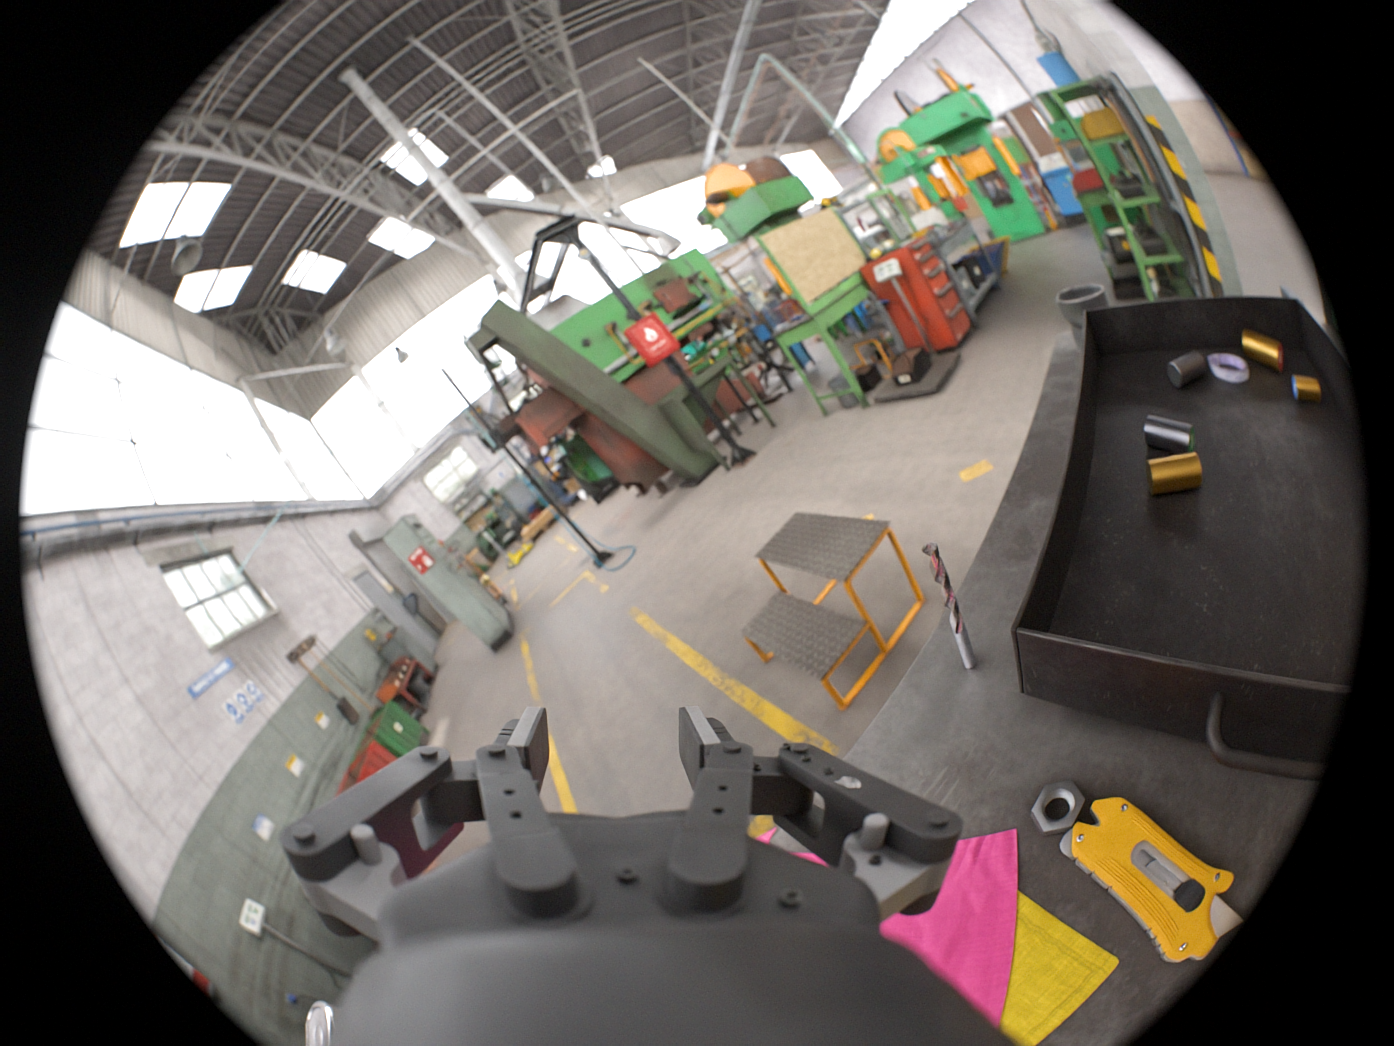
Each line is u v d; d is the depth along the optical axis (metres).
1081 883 0.096
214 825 0.783
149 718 0.705
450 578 4.012
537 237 2.917
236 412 4.368
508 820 0.059
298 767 2.010
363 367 9.268
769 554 1.605
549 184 5.977
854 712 1.255
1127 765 0.125
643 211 12.678
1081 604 0.215
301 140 2.459
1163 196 0.535
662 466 4.783
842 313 3.009
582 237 11.857
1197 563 0.144
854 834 0.072
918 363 2.723
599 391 3.824
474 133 6.492
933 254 2.684
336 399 9.001
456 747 2.926
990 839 0.161
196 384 3.056
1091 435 0.289
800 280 2.800
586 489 6.981
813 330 2.975
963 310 2.894
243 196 2.324
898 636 1.376
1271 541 0.080
